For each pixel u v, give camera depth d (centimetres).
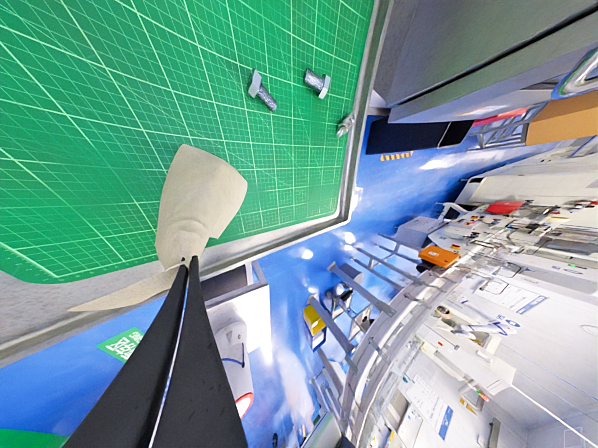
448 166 262.7
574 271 528.5
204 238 13.0
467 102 38.5
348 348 146.3
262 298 62.2
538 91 46.1
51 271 21.7
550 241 307.2
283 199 35.1
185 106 21.1
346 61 30.7
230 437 5.5
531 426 611.9
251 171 28.7
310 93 29.1
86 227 21.2
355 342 439.8
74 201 20.0
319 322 207.6
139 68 18.7
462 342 406.8
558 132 211.7
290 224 39.5
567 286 559.3
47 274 21.7
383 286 372.9
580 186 254.3
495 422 612.1
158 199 23.2
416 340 491.3
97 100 18.3
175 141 21.7
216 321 53.6
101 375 98.2
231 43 21.5
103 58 17.8
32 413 90.9
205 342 7.0
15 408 87.0
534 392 569.5
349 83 32.7
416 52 36.4
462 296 375.4
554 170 276.2
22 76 16.8
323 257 178.1
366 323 205.3
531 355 536.6
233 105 23.6
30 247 20.3
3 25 16.1
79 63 17.4
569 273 521.4
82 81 17.7
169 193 17.9
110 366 98.4
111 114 18.8
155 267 26.9
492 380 375.3
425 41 35.2
